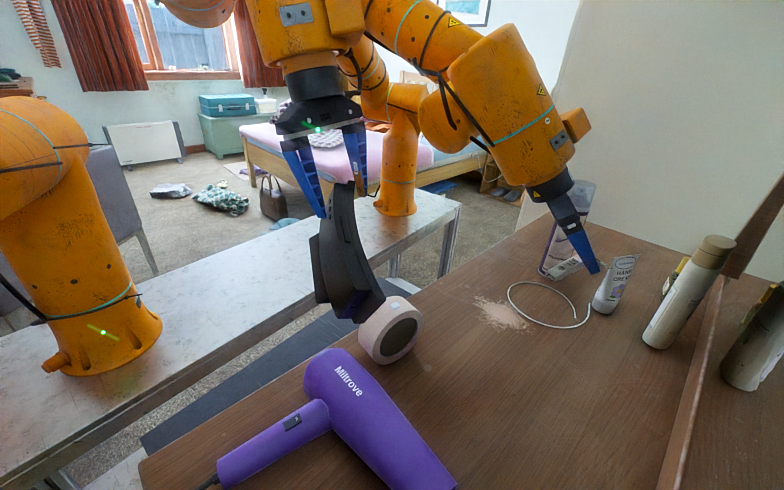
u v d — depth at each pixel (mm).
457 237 2368
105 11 2900
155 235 2202
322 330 1185
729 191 859
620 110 975
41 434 464
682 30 832
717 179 869
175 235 2214
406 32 564
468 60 395
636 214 1026
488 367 510
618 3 905
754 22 745
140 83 3259
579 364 523
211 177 3225
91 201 495
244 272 820
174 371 563
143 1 3158
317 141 2179
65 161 447
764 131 784
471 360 520
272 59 334
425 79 3547
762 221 598
